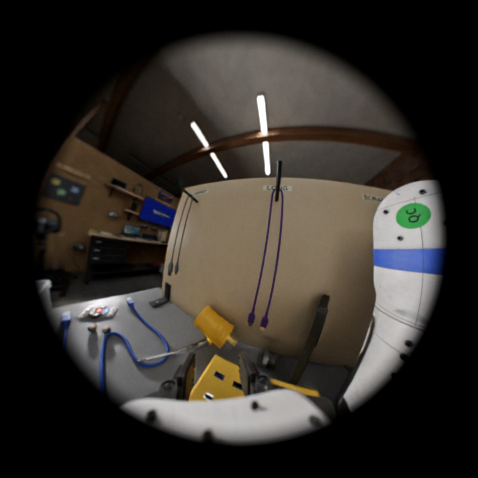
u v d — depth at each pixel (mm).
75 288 488
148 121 978
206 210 259
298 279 159
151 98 663
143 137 1258
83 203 719
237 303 188
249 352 143
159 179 2837
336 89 414
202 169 2314
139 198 1444
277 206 197
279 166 127
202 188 283
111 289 793
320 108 654
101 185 890
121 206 1250
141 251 1715
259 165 1944
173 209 2309
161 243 1699
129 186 1303
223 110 935
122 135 1099
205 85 624
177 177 2720
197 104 845
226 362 98
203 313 166
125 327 114
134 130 1072
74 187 575
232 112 957
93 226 886
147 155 1746
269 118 967
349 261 131
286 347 137
